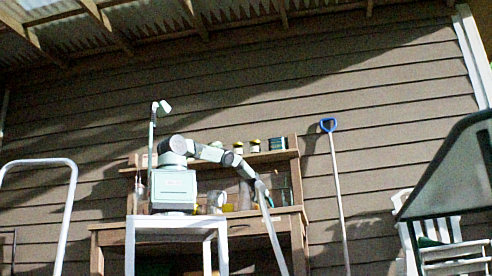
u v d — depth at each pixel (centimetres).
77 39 342.8
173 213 196.6
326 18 329.7
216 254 287.2
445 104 290.7
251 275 277.5
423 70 302.9
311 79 319.0
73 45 350.1
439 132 284.3
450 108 288.6
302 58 325.8
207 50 344.5
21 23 304.2
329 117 305.3
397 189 277.8
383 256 263.8
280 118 312.8
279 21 340.0
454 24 310.2
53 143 346.1
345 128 299.2
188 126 325.1
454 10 309.9
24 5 287.7
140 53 354.2
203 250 220.2
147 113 336.8
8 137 358.8
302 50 329.0
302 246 223.8
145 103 341.4
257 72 330.2
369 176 284.5
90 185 325.3
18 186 338.3
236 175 300.5
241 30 341.5
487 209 178.4
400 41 314.6
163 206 193.8
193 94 335.3
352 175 287.4
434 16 313.6
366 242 269.9
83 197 322.0
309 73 320.2
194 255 290.0
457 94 290.6
